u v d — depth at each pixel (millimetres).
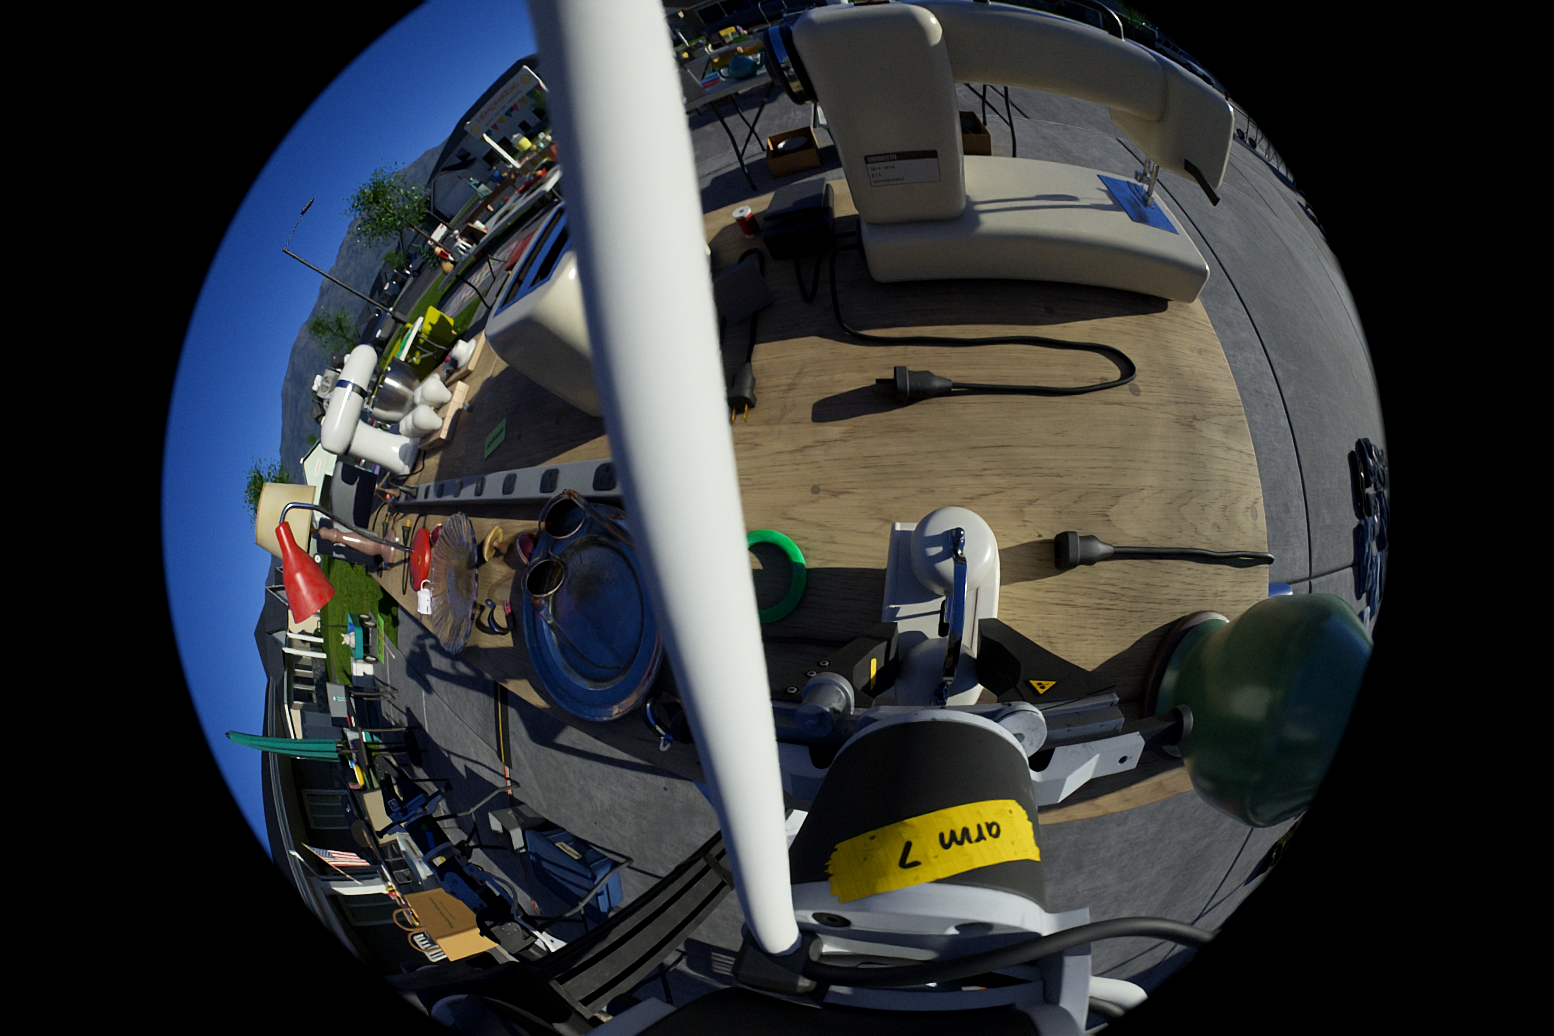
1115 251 197
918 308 329
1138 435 228
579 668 376
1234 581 157
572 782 1339
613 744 342
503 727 1569
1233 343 665
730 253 444
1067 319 270
